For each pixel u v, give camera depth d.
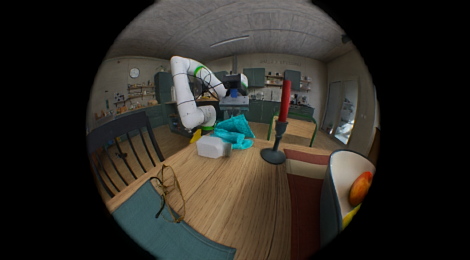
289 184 0.130
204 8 0.565
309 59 1.865
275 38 1.510
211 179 0.154
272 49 2.158
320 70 1.816
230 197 0.119
